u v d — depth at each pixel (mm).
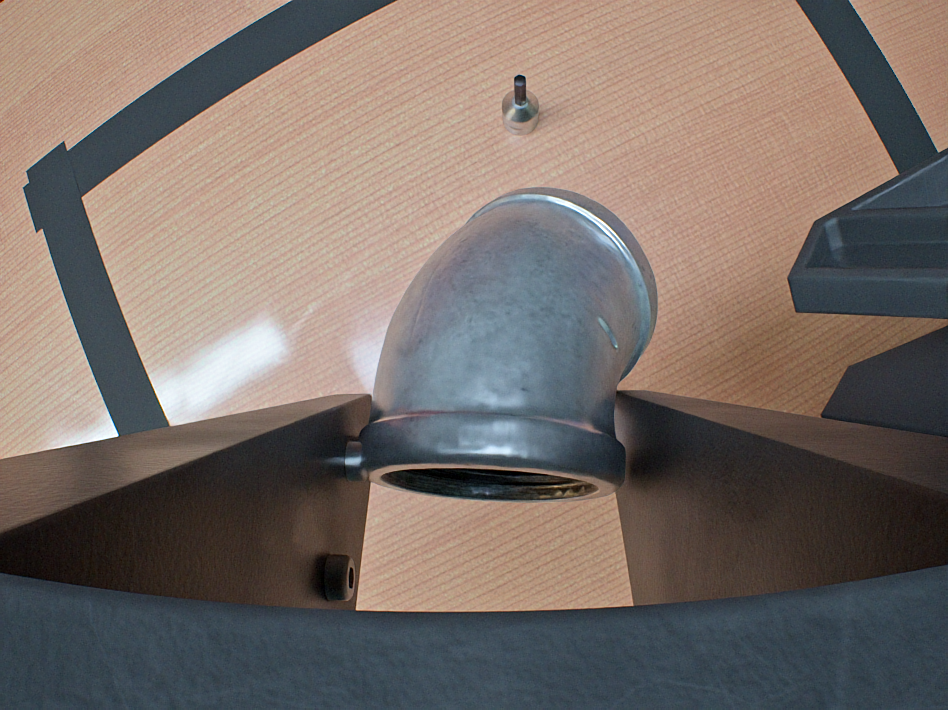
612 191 297
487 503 303
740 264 294
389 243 304
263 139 307
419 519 305
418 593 305
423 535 305
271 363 308
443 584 304
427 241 303
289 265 307
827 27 288
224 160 308
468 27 300
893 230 62
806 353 293
